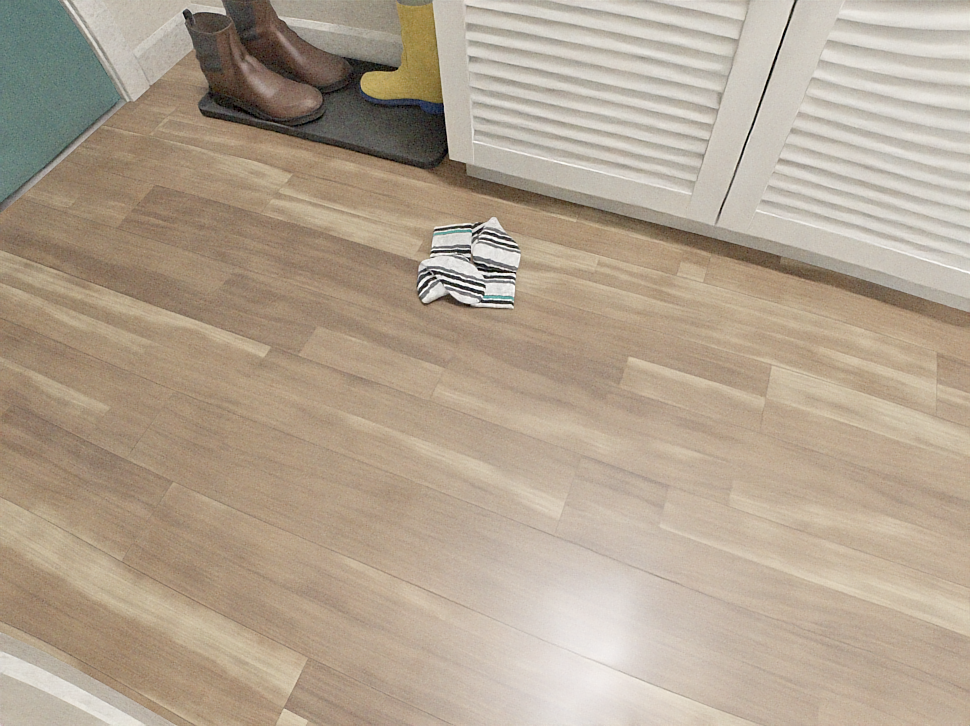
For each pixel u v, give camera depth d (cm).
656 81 83.6
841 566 76.8
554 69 87.5
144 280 105.7
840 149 80.3
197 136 126.8
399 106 128.9
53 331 100.5
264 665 72.6
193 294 103.6
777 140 82.6
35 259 109.7
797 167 85.5
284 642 74.0
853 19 66.7
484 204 113.4
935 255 87.1
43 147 121.0
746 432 87.3
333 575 78.2
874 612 73.6
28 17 113.5
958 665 70.1
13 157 116.5
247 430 89.6
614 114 89.7
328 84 129.9
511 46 87.0
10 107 113.9
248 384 93.8
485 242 103.5
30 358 97.6
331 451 87.4
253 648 73.7
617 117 90.0
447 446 87.3
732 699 69.2
